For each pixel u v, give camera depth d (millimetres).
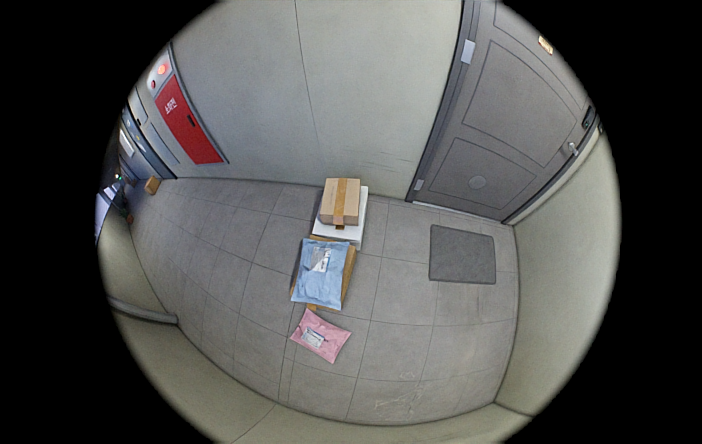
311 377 668
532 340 459
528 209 843
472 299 866
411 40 295
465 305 853
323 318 851
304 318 828
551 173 485
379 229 1100
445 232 1081
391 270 980
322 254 744
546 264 604
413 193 1087
